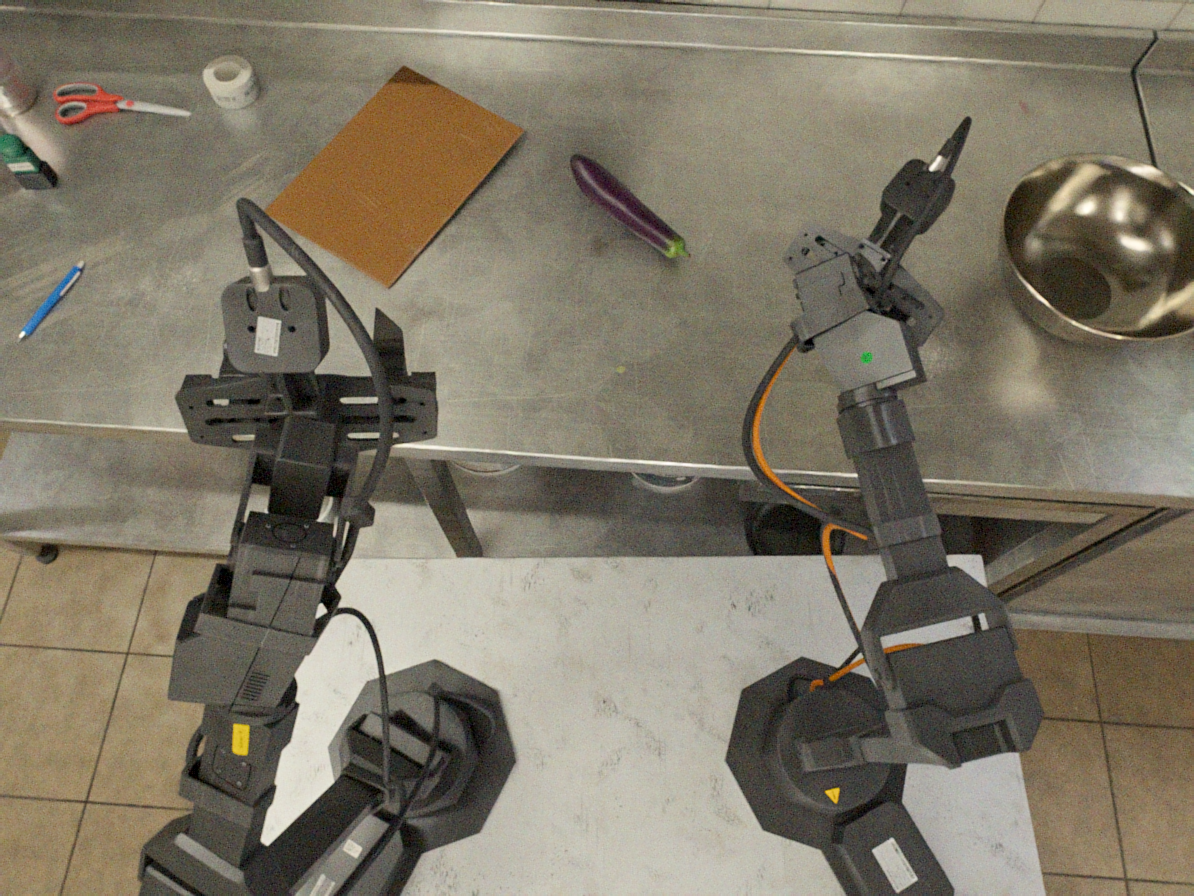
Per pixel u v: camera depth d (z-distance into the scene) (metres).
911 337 0.648
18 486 1.768
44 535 1.728
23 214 1.206
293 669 0.466
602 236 1.197
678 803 0.979
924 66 1.325
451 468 1.790
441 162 1.229
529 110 1.286
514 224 1.204
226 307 0.428
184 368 1.112
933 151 1.260
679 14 1.287
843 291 0.658
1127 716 1.815
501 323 1.141
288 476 0.457
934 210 0.700
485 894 0.941
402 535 1.732
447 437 1.076
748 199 1.223
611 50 1.334
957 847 0.962
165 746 1.780
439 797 0.904
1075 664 1.856
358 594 1.071
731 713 1.018
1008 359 1.124
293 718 0.504
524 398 1.098
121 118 1.275
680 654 1.044
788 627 1.058
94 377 1.106
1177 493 1.052
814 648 1.048
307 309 0.433
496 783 0.977
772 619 1.062
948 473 1.061
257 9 1.330
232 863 0.541
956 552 1.725
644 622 1.059
